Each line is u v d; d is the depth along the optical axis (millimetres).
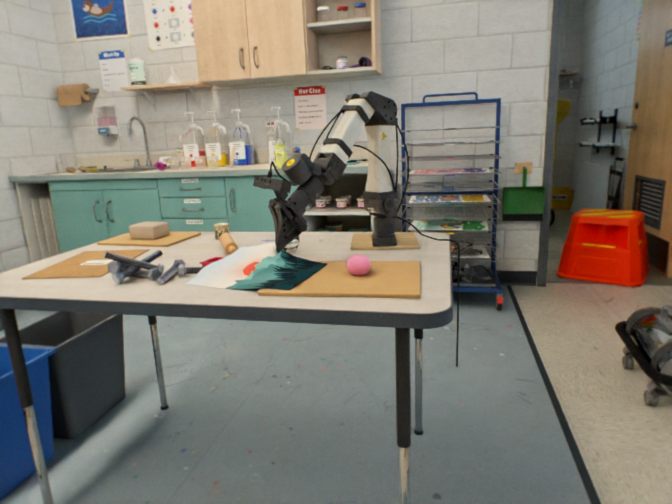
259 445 1630
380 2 2963
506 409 1777
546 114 2899
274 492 1410
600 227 3238
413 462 1513
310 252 1370
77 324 1983
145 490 1441
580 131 6065
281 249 1212
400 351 974
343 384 2007
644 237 3295
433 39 2946
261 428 1726
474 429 1666
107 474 1519
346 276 1088
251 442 1648
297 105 3228
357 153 3179
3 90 3102
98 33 3423
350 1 2989
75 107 3609
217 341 2496
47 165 3451
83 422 1740
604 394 1848
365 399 1886
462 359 2182
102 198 3026
